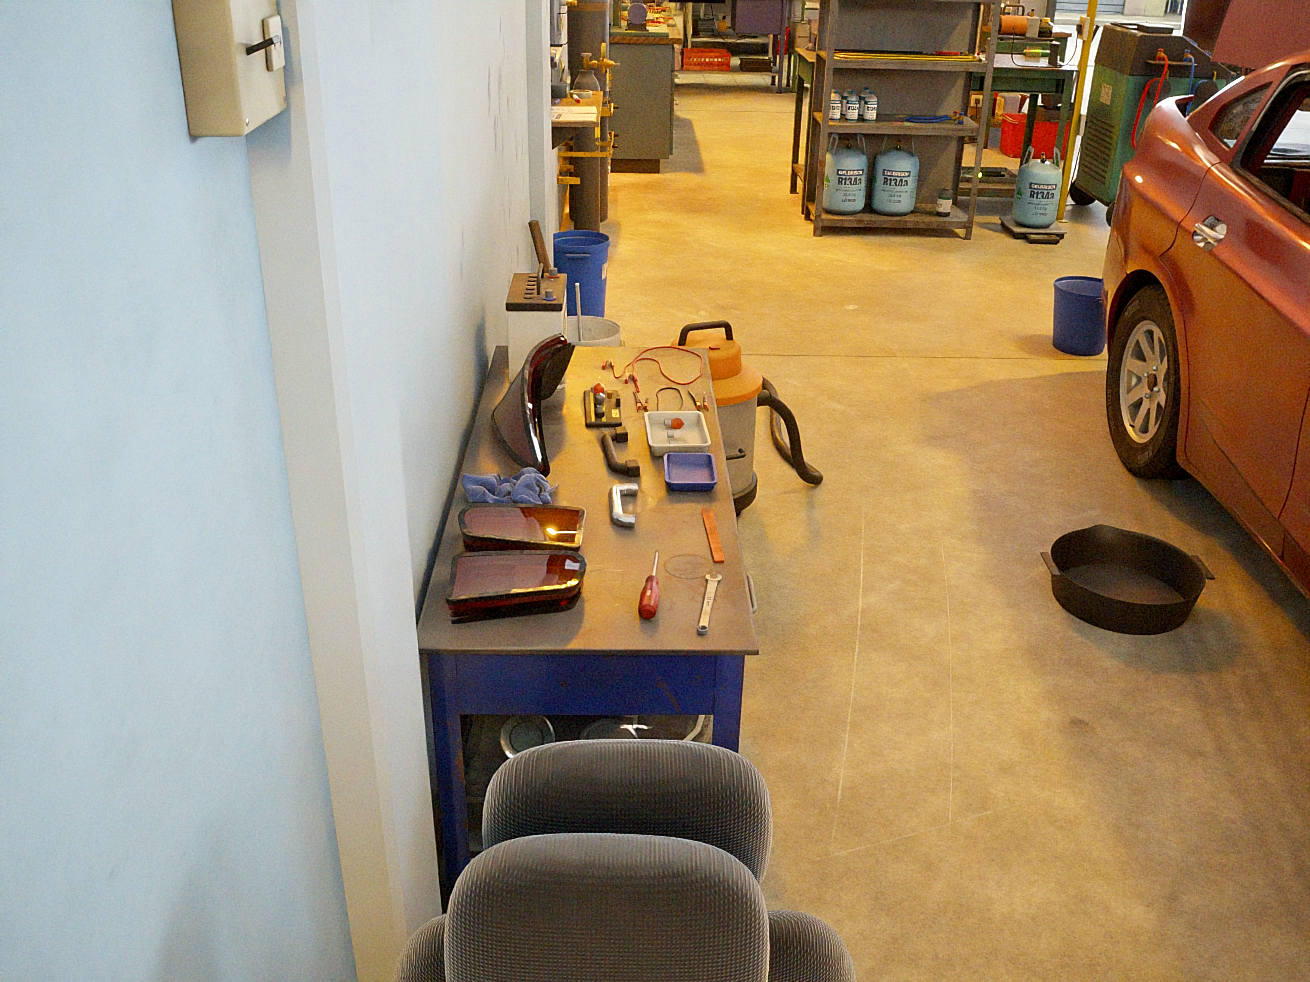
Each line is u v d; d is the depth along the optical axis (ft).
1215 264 10.511
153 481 2.827
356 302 3.995
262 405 3.700
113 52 2.555
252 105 3.090
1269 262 9.717
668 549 6.994
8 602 2.139
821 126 20.445
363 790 4.600
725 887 2.825
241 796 3.501
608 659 6.189
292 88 3.432
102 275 2.527
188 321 3.048
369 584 4.244
